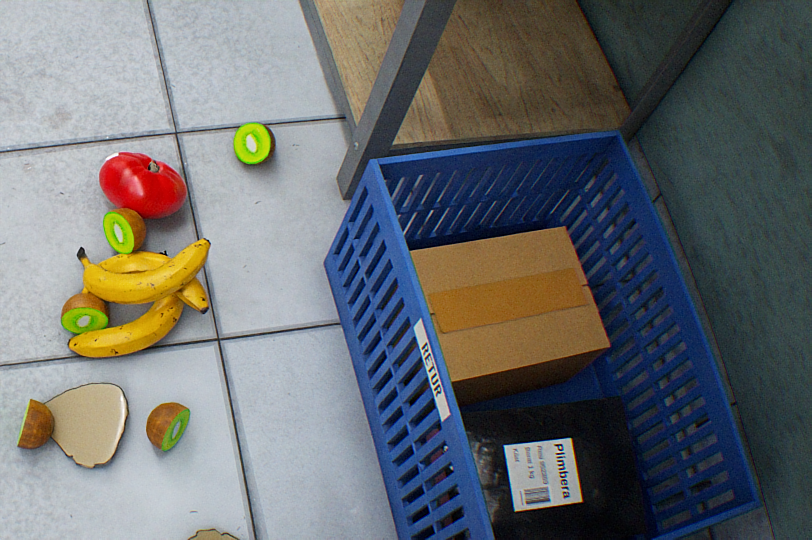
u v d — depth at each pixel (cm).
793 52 79.7
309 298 114.5
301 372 110.2
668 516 93.3
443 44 117.6
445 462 85.6
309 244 117.9
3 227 119.4
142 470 105.2
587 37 118.9
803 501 83.5
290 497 103.4
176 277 106.5
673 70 100.1
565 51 117.6
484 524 77.9
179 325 113.1
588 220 106.1
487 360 96.8
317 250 117.5
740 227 93.4
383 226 94.4
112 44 132.6
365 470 104.6
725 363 98.3
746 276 93.1
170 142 124.9
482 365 96.6
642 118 109.8
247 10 135.5
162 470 105.2
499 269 101.8
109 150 124.5
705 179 99.4
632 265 97.6
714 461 101.0
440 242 115.2
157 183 113.0
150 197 112.4
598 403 98.7
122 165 113.9
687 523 89.4
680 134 103.5
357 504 102.8
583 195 106.4
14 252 117.8
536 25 119.6
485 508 78.6
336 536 101.2
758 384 91.8
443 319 99.0
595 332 98.0
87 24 134.4
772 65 83.5
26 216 120.1
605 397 106.3
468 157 96.4
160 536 101.8
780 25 81.0
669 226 108.6
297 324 113.0
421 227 118.8
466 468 80.8
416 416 92.8
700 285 102.8
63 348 112.0
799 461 84.3
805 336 82.9
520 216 112.3
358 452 105.6
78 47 132.4
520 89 114.4
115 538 101.7
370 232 98.5
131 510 103.1
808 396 82.7
